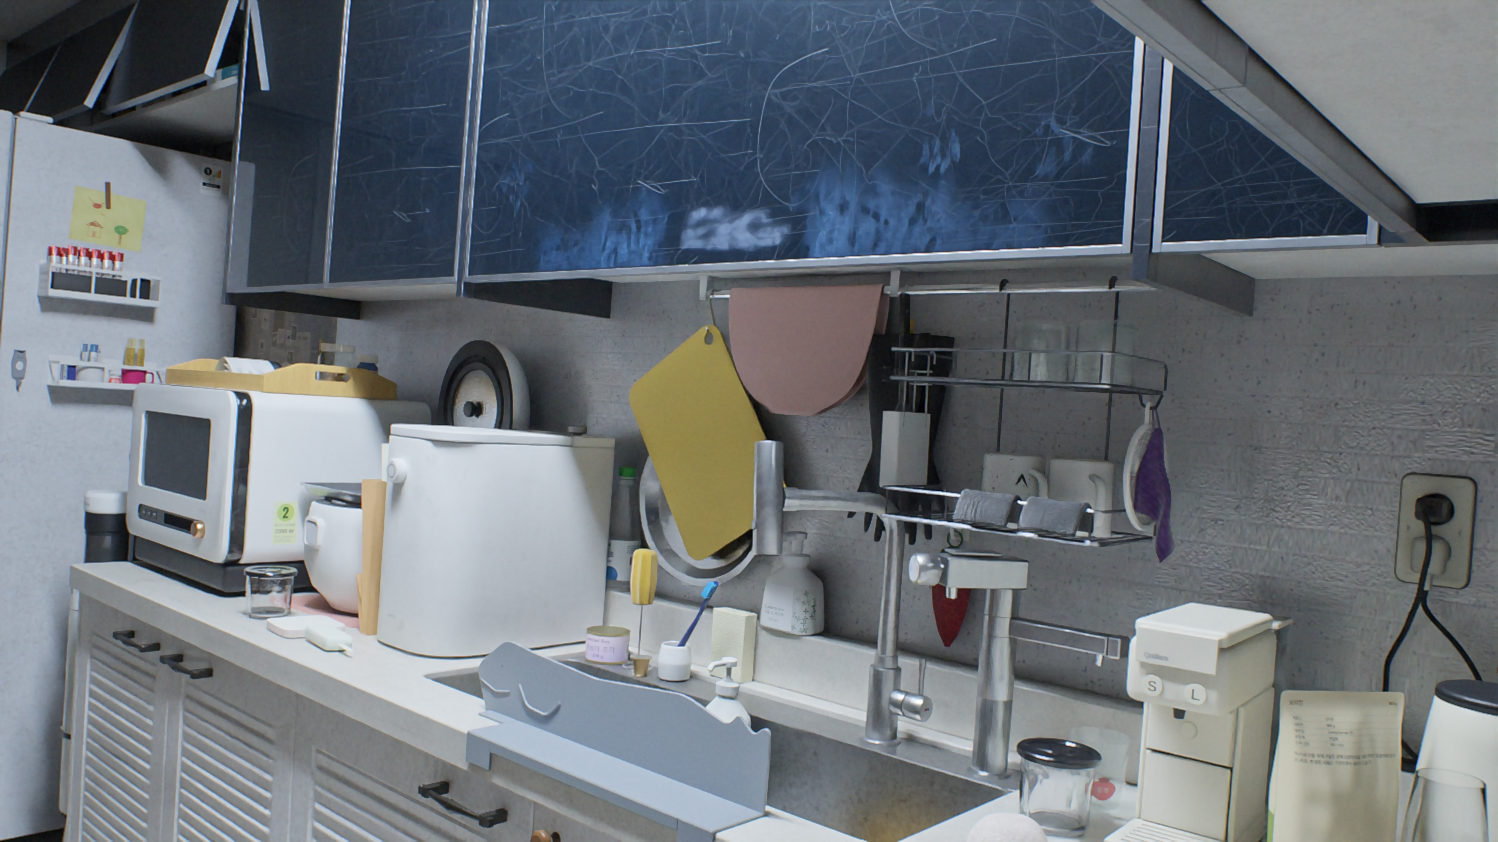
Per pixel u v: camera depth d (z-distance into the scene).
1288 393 1.360
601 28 1.714
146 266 3.016
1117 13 0.502
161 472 2.367
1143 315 1.484
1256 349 1.387
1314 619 1.329
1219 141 1.094
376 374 2.390
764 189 1.482
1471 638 1.221
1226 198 1.088
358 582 1.973
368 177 2.148
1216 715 1.071
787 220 1.454
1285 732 1.032
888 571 1.549
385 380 2.408
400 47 2.094
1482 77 0.602
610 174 1.685
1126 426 1.494
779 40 1.476
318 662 1.733
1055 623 1.548
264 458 2.187
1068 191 1.198
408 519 1.837
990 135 1.263
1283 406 1.363
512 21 1.865
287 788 1.781
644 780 1.285
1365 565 1.296
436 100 2.005
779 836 1.152
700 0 1.576
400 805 1.574
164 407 2.356
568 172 1.751
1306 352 1.348
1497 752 0.994
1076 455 1.538
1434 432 1.254
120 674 2.267
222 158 3.385
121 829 2.239
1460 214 0.956
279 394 2.227
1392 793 1.027
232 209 2.536
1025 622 1.411
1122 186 1.158
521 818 1.388
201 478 2.229
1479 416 1.226
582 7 1.746
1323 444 1.332
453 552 1.809
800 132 1.445
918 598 1.695
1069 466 1.384
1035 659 1.565
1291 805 1.023
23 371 2.797
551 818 1.350
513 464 1.868
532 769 1.339
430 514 1.811
